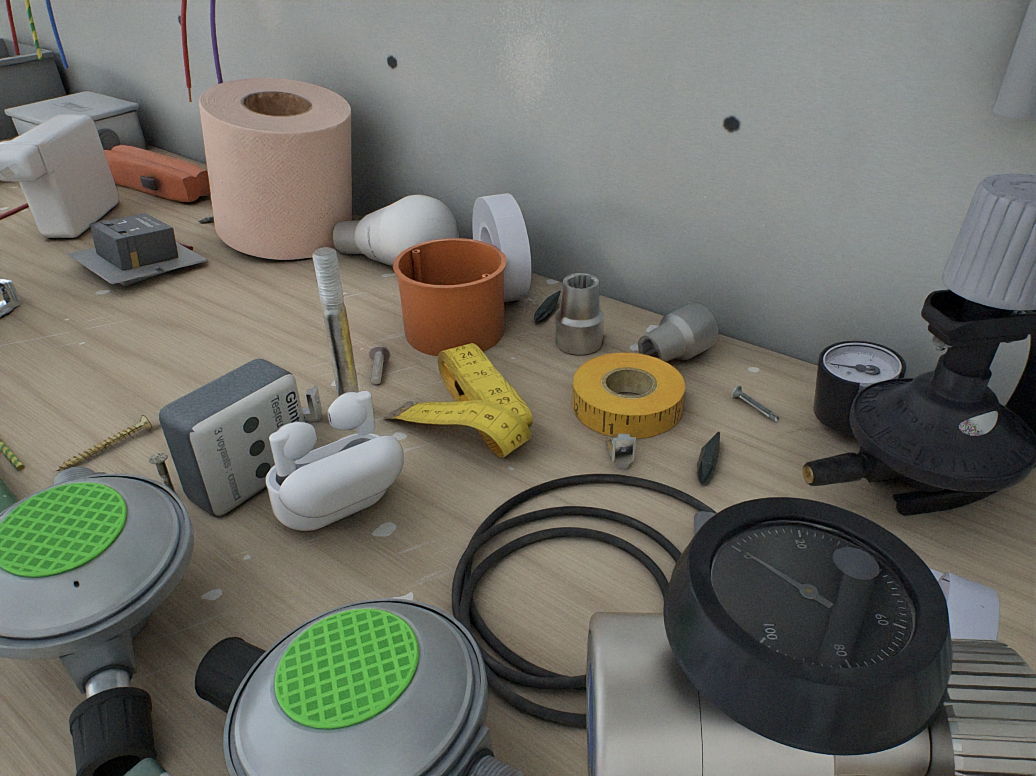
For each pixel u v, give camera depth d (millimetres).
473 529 374
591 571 351
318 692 232
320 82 649
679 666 177
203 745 288
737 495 390
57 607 275
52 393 472
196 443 355
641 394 460
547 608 335
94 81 870
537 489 389
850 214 435
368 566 356
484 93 551
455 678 242
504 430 396
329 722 223
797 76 419
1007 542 363
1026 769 169
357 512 385
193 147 811
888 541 172
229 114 560
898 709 146
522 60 519
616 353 469
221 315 547
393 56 587
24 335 528
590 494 392
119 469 414
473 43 537
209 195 731
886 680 144
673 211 502
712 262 501
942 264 418
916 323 441
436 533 372
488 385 424
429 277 532
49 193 626
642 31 460
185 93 775
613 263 550
